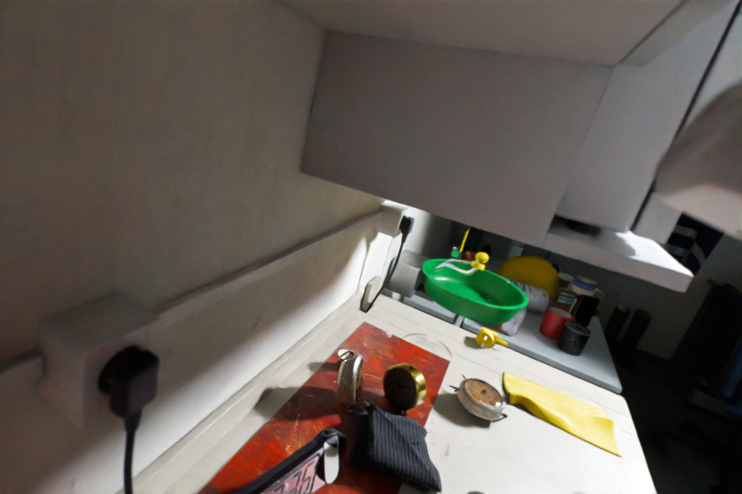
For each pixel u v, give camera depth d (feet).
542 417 2.455
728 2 0.612
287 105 1.550
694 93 1.222
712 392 6.430
